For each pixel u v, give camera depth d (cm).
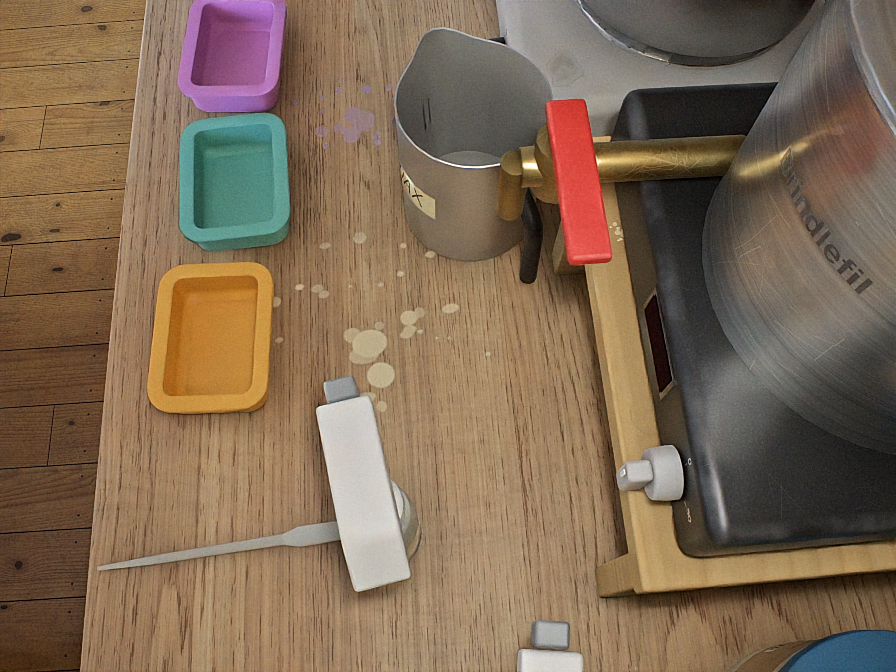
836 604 45.5
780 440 29.8
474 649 44.5
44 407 142.9
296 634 44.8
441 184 45.3
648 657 44.4
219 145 56.5
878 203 20.6
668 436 33.0
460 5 62.9
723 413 30.2
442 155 56.9
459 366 51.1
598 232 27.1
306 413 49.8
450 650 44.5
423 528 47.1
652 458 31.4
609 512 47.5
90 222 157.8
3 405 143.0
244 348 51.1
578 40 53.9
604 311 38.1
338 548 46.6
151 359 48.0
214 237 51.3
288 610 45.3
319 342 51.7
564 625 31.8
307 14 62.5
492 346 51.6
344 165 57.0
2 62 173.7
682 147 31.5
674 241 33.1
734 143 31.6
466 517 47.4
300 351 51.4
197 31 58.0
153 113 58.7
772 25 49.4
